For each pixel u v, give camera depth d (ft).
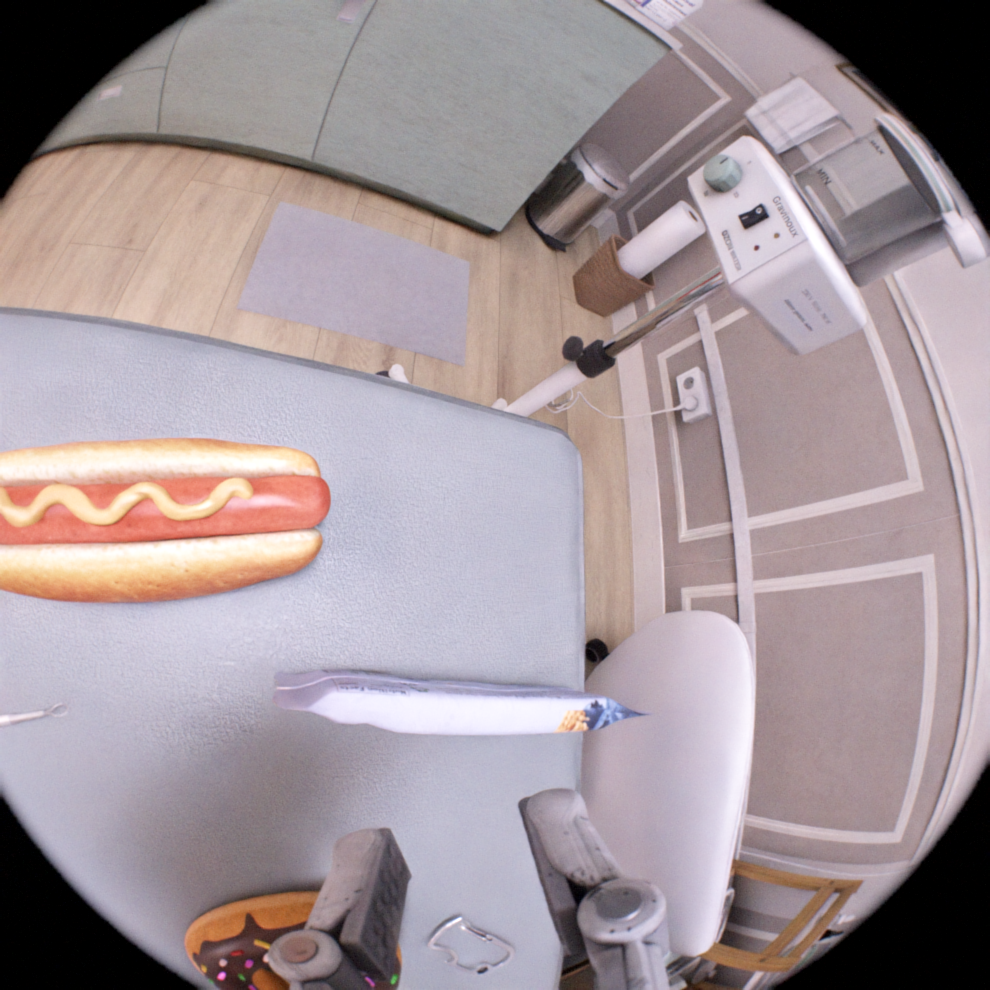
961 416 1.655
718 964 1.896
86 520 0.311
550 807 0.231
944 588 1.678
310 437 0.610
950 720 1.359
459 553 0.688
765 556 2.965
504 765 0.641
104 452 0.347
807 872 1.817
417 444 0.699
